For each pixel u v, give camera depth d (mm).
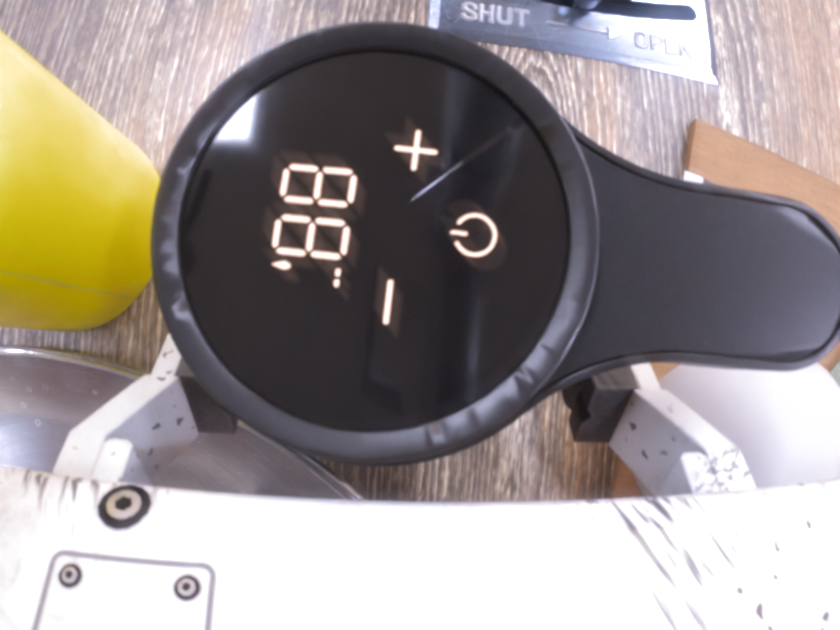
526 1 206
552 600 67
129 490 75
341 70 82
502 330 80
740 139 205
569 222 81
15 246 110
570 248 80
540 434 198
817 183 207
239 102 81
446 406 79
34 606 58
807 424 135
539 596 68
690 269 81
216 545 70
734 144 205
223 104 80
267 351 79
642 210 83
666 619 65
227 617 62
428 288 80
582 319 79
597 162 84
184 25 199
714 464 94
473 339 80
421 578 69
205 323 79
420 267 81
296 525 74
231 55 199
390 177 81
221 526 72
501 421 77
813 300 78
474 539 74
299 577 68
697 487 90
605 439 121
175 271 78
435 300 80
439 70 83
